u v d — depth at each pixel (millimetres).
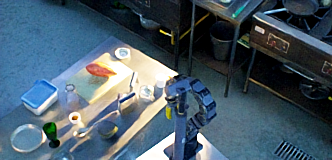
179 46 4134
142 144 2776
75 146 2536
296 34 3214
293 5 3399
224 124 3783
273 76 3867
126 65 2962
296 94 3733
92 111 2704
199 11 3893
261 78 3850
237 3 3441
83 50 4363
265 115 3850
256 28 3422
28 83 4072
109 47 3075
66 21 4648
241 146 3636
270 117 3836
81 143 2550
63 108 2717
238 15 3345
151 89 2721
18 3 4844
